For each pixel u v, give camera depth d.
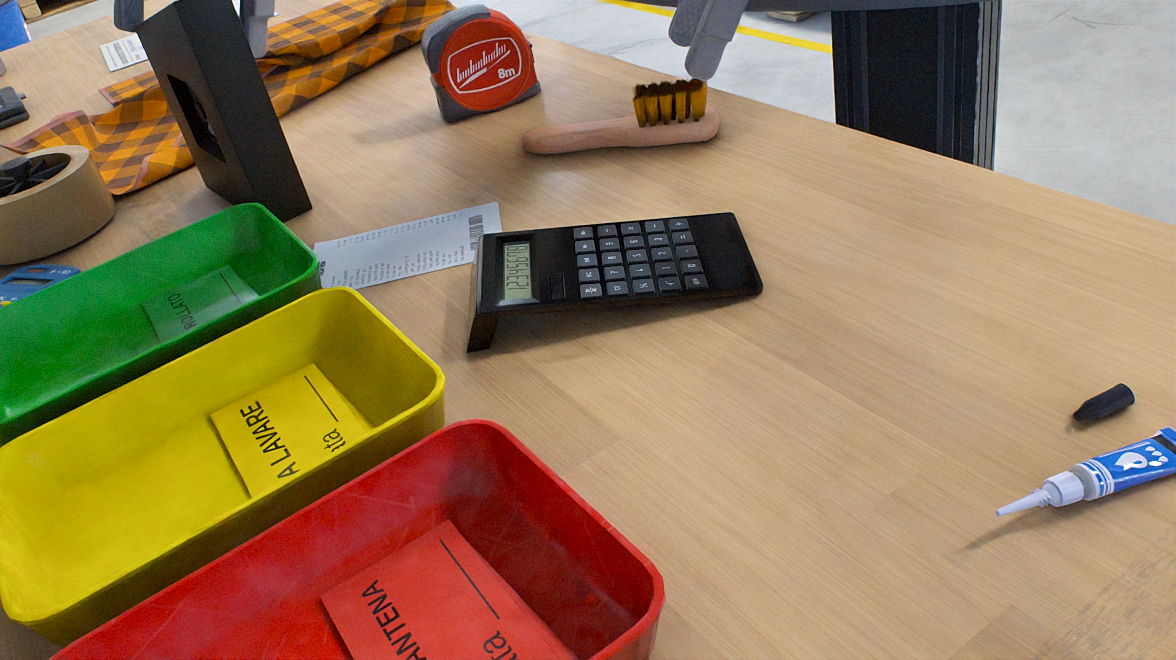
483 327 0.508
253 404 0.509
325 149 0.803
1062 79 2.577
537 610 0.364
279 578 0.390
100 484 0.484
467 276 0.585
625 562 0.343
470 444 0.417
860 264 0.511
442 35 0.754
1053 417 0.395
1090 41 2.730
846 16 1.103
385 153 0.769
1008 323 0.448
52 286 0.613
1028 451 0.383
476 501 0.418
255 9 0.660
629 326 0.508
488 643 0.353
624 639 0.309
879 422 0.413
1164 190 2.066
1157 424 0.381
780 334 0.476
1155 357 0.411
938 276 0.488
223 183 0.735
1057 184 2.170
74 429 0.488
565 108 0.768
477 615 0.365
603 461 0.428
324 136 0.828
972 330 0.449
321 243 0.659
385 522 0.408
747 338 0.479
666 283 0.510
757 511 0.386
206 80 0.633
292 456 0.467
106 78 1.129
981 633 0.323
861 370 0.442
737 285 0.505
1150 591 0.323
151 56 0.716
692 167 0.641
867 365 0.444
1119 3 2.901
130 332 0.606
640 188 0.632
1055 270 0.473
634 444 0.433
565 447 0.441
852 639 0.331
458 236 0.628
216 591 0.378
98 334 0.613
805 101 2.793
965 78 1.066
